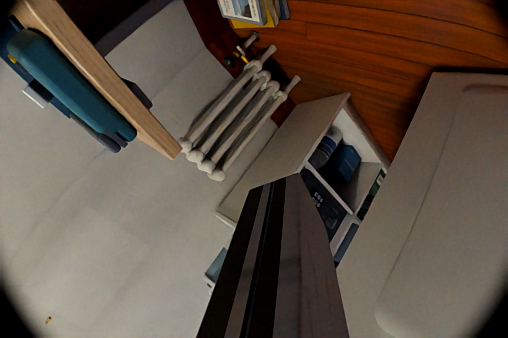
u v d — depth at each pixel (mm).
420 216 493
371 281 468
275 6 876
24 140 717
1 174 687
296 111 1327
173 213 1099
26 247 817
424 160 568
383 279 459
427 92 688
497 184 443
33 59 203
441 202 486
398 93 928
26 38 206
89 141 899
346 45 902
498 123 514
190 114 1128
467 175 489
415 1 634
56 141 802
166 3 613
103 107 281
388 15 717
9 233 758
